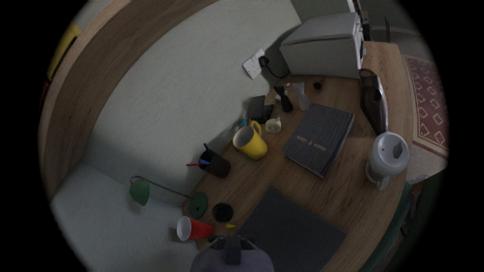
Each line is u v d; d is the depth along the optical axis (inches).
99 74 5.08
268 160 15.62
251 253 3.98
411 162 14.88
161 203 17.22
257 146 14.91
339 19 12.17
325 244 6.24
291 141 13.34
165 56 12.44
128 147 12.90
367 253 3.92
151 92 13.03
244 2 14.65
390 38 31.93
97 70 4.52
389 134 5.01
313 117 13.19
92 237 3.55
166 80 13.68
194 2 8.53
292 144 13.06
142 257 6.49
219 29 14.85
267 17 18.15
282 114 18.65
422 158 11.85
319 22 15.41
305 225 8.19
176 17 9.20
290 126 16.51
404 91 6.99
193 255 11.64
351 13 11.32
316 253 6.15
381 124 7.89
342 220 7.15
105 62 4.90
